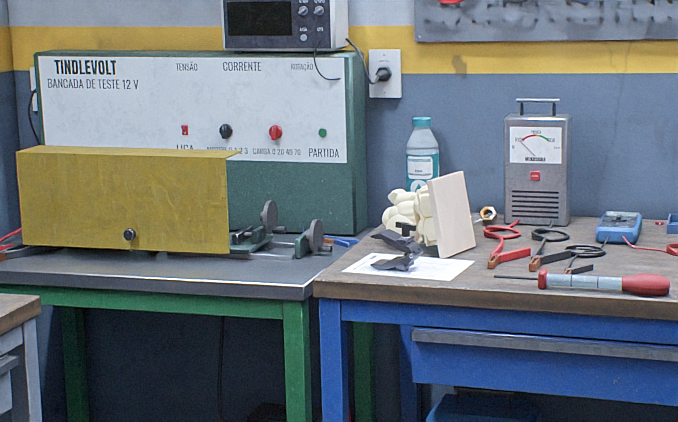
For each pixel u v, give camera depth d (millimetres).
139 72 3176
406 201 2734
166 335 3453
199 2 3229
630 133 2965
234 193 3163
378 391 3293
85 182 2890
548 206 2920
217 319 3396
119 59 3186
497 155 3071
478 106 3061
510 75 3022
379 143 3157
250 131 3116
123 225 2882
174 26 3263
